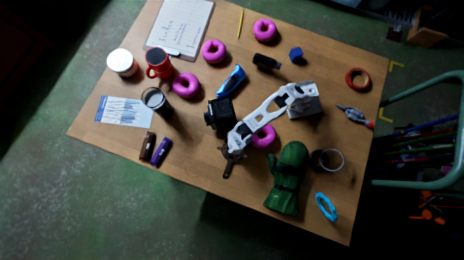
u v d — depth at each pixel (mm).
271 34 770
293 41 809
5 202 1308
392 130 1554
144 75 743
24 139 1404
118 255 1266
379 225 1386
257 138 673
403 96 756
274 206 616
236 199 657
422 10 1755
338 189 681
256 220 1355
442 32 1749
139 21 796
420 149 654
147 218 1324
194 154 685
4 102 1458
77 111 1468
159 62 750
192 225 1328
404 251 1352
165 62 663
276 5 1778
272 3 1781
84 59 1567
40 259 1244
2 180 1338
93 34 1621
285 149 680
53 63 1546
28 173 1354
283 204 614
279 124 724
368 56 810
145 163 670
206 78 752
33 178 1349
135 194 1355
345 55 806
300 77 773
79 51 1580
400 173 1332
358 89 761
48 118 1446
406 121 1578
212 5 827
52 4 1568
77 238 1278
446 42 1768
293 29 823
